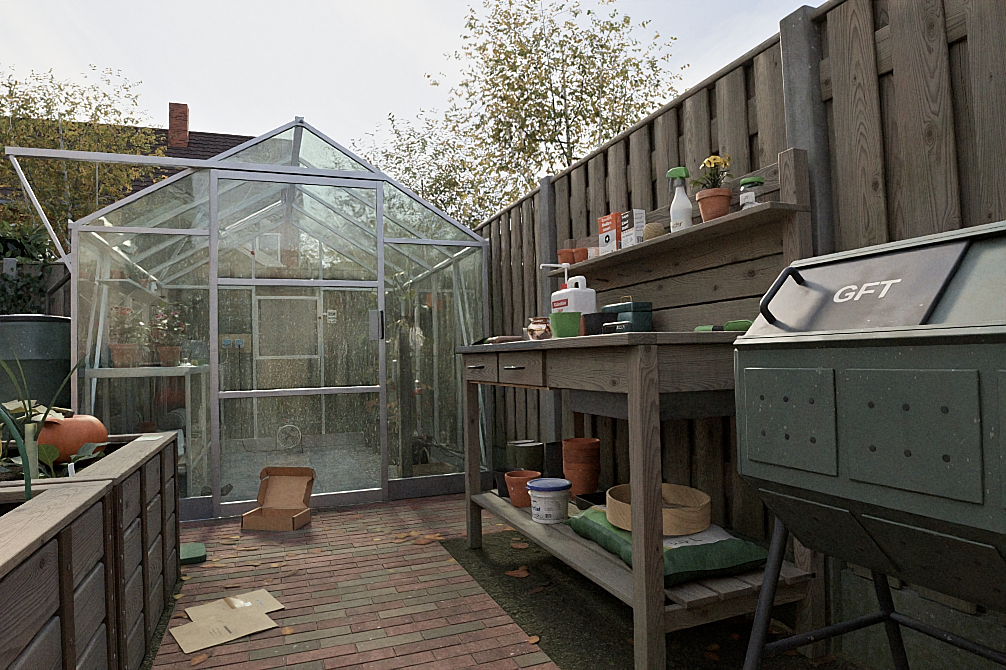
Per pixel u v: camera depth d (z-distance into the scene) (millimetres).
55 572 1017
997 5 1233
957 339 700
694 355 1495
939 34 1353
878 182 1512
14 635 839
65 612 1037
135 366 3379
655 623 1406
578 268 2630
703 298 2044
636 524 1433
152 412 5590
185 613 1986
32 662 898
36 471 1501
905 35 1430
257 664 1645
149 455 1819
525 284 3649
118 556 1419
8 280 5179
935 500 731
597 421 2865
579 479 2478
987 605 799
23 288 5248
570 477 2499
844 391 854
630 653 1669
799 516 1000
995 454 666
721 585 1531
